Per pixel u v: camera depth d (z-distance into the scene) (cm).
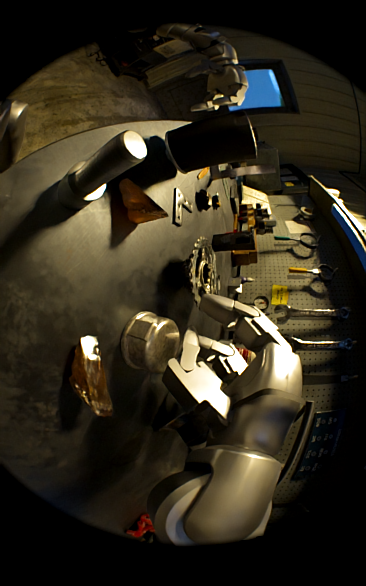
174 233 20.9
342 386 29.3
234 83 9.5
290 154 142.0
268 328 11.4
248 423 5.2
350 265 52.7
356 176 102.0
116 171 5.8
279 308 55.5
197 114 139.8
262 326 11.4
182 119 150.5
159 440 16.0
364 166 77.2
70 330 8.2
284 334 53.5
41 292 6.4
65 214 7.5
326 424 23.3
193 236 27.0
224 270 51.4
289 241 79.2
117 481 6.5
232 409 6.9
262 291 68.9
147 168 14.5
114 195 11.1
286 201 103.7
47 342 6.5
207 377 9.0
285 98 70.9
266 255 80.1
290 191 110.7
